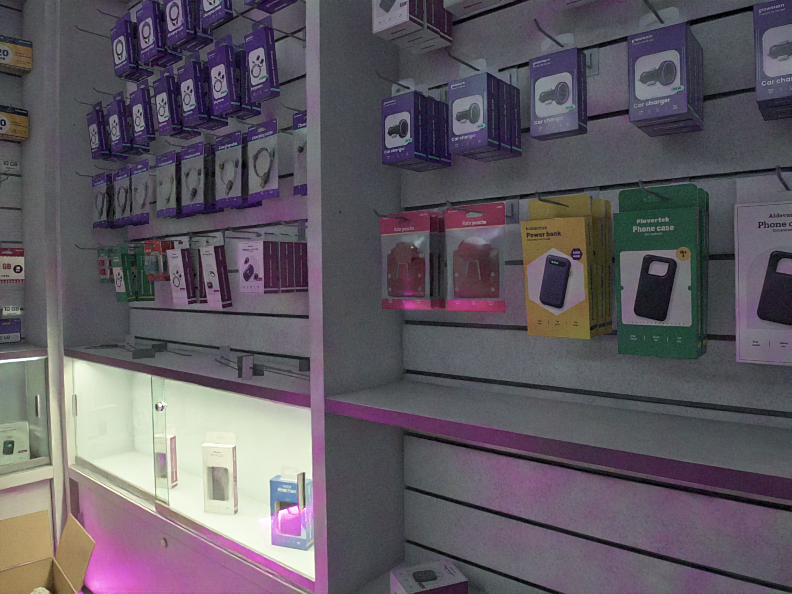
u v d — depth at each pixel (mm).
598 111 894
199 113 1384
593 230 804
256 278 1227
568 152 928
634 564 875
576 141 919
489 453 1040
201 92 1387
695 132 804
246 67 1323
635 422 795
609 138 884
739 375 777
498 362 1023
